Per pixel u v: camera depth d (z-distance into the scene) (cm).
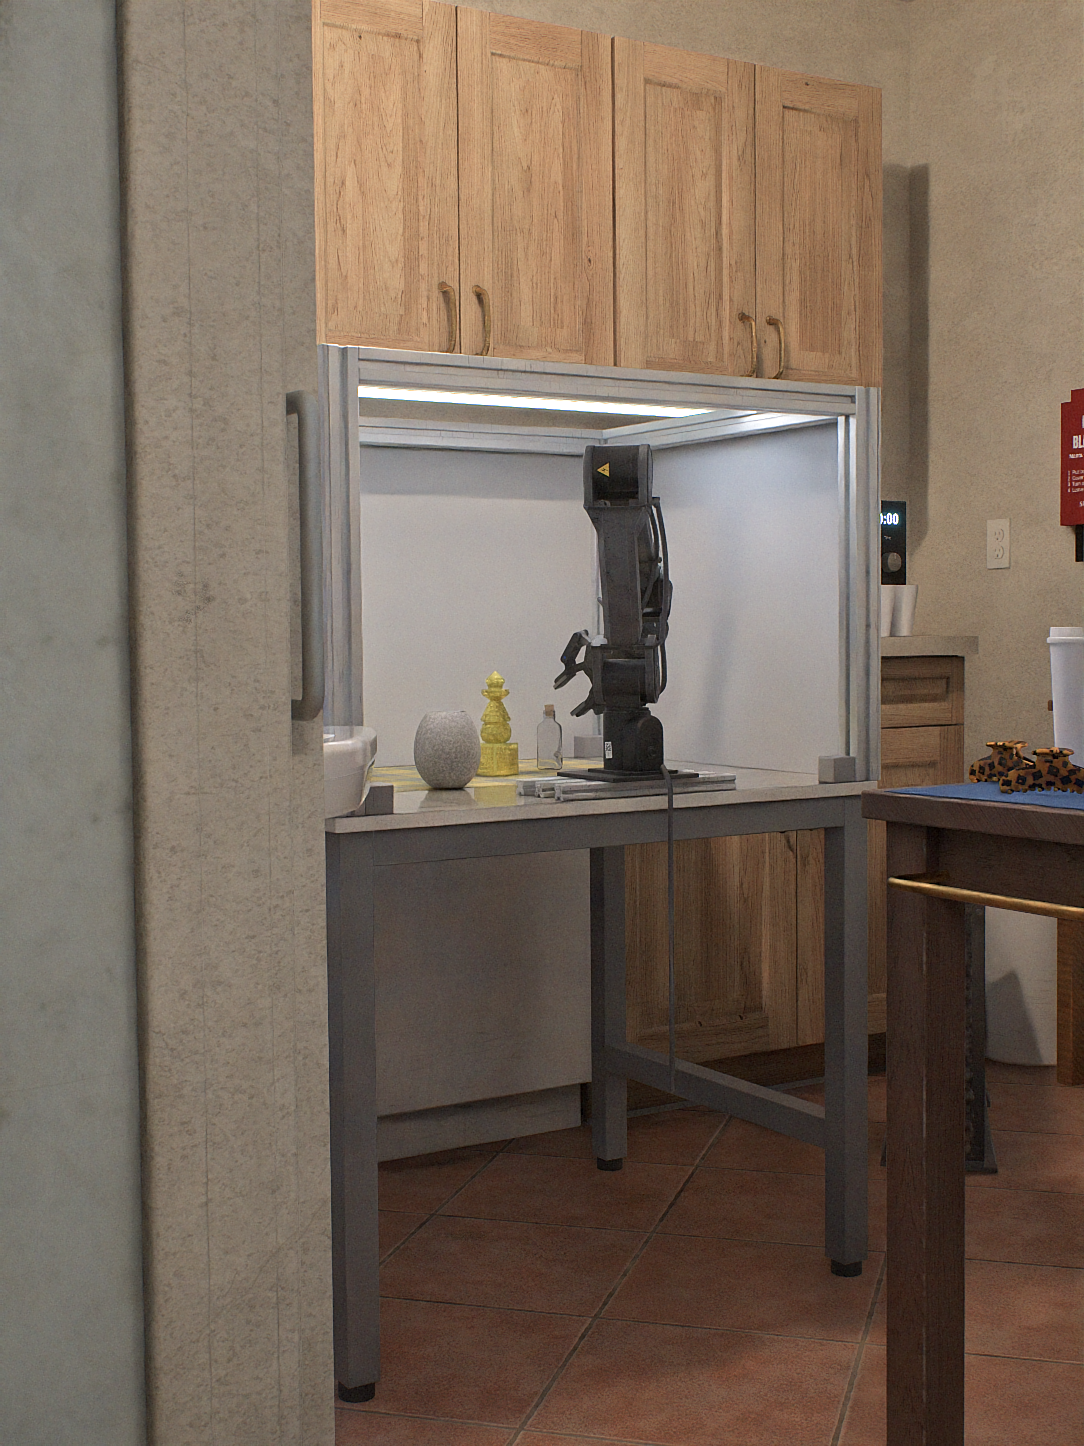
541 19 390.0
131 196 74.7
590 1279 263.1
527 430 302.3
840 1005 261.0
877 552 259.1
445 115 341.4
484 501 303.2
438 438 293.7
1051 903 167.0
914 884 181.4
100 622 76.3
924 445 445.5
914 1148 192.8
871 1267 266.9
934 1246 192.8
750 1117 279.7
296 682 85.5
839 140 391.8
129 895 77.5
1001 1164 317.0
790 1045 361.7
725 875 351.7
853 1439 210.7
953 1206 194.1
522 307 351.9
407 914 313.1
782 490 276.4
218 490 77.3
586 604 314.5
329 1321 87.7
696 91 372.1
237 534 77.9
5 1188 75.2
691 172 371.7
